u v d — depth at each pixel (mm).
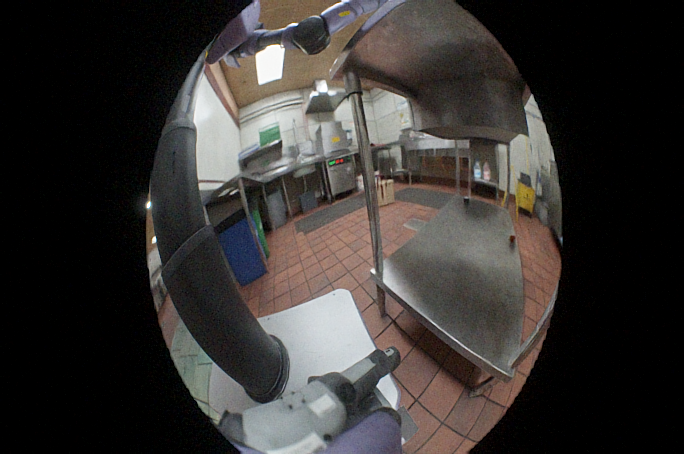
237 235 870
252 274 1021
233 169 1498
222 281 128
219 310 101
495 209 584
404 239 1124
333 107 2823
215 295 101
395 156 3709
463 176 2065
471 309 230
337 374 73
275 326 320
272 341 233
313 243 1465
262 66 950
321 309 370
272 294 856
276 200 2309
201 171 526
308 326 322
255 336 168
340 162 2815
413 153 2517
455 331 212
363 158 350
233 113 1245
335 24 136
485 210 623
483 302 219
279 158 2618
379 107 3406
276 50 798
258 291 896
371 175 366
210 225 123
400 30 92
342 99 2500
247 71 793
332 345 268
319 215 2366
